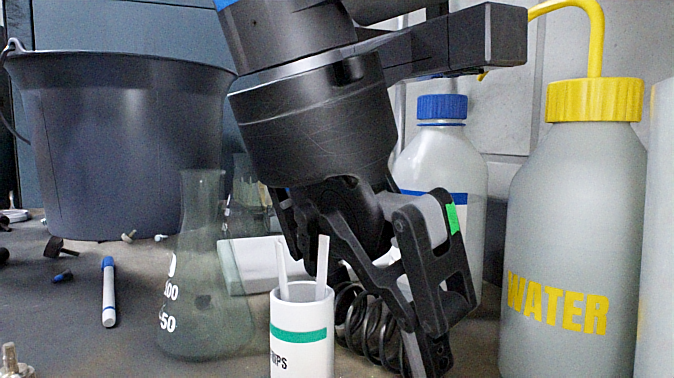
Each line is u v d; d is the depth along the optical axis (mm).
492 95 393
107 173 500
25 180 786
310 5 160
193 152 557
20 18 750
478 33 179
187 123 541
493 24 176
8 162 1640
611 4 279
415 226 155
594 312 184
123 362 243
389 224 197
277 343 183
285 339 180
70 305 323
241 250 428
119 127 492
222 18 176
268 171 184
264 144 178
